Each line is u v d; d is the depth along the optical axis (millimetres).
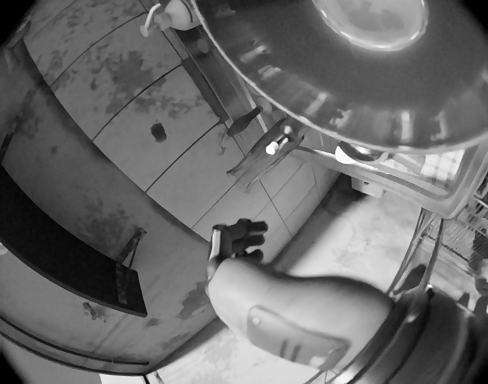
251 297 58
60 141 203
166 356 754
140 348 580
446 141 54
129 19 168
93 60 175
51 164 202
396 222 719
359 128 127
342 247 817
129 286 361
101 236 348
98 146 278
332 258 810
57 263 179
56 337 217
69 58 127
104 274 306
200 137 440
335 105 148
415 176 206
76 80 171
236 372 597
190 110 387
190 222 524
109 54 194
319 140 363
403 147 90
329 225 933
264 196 690
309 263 856
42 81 100
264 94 164
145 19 192
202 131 433
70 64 138
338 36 133
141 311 319
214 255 85
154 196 419
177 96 350
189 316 712
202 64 331
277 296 53
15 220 99
